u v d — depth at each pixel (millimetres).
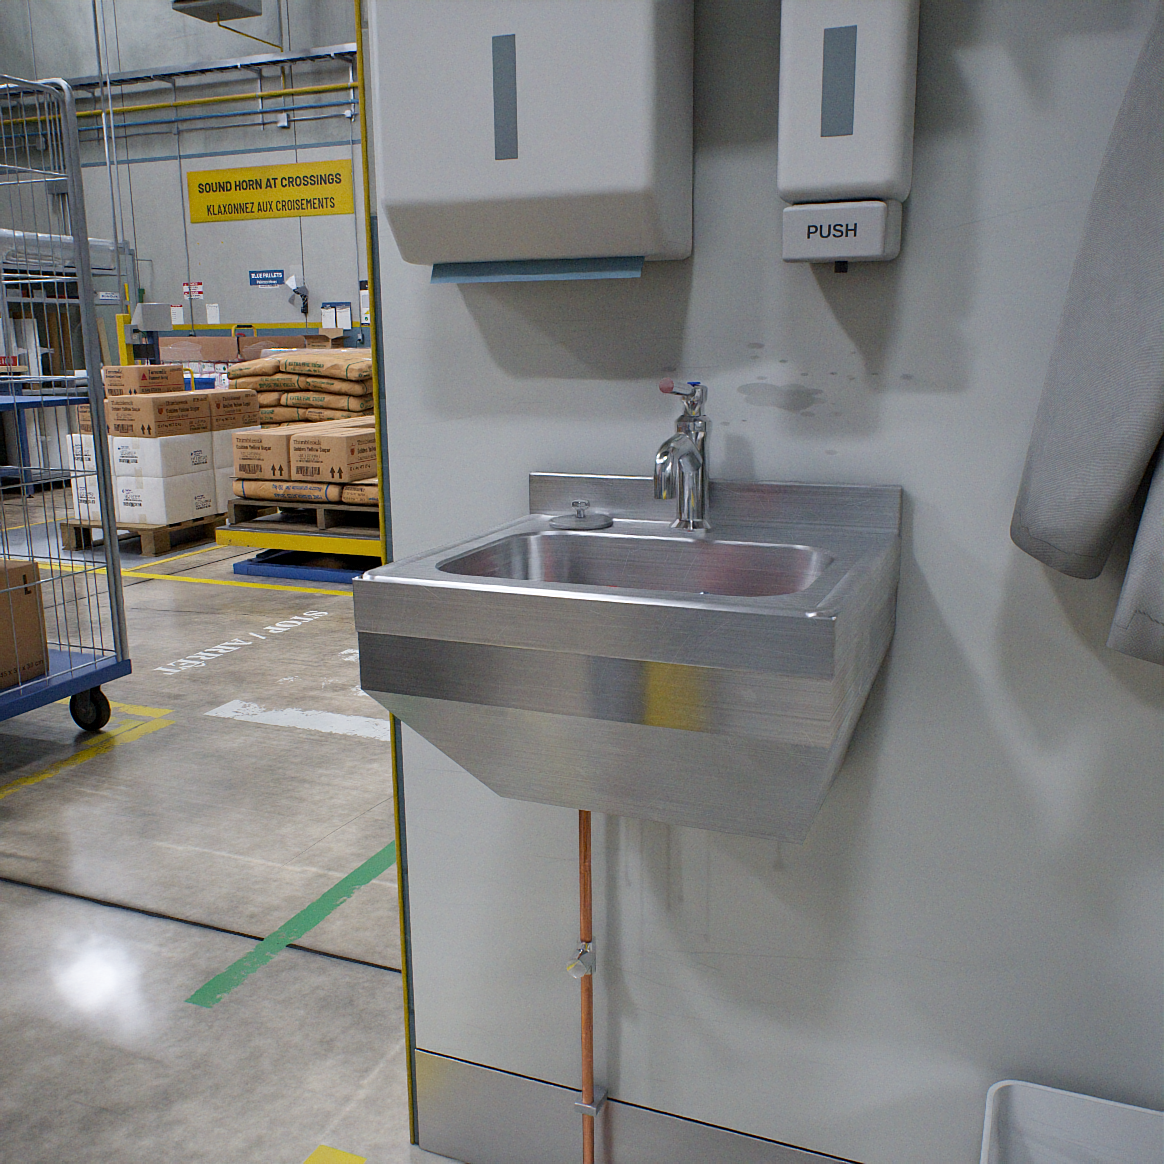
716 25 1093
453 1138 1496
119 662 3119
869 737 1175
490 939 1411
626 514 1211
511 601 890
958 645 1122
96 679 3043
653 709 864
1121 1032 1136
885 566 1021
